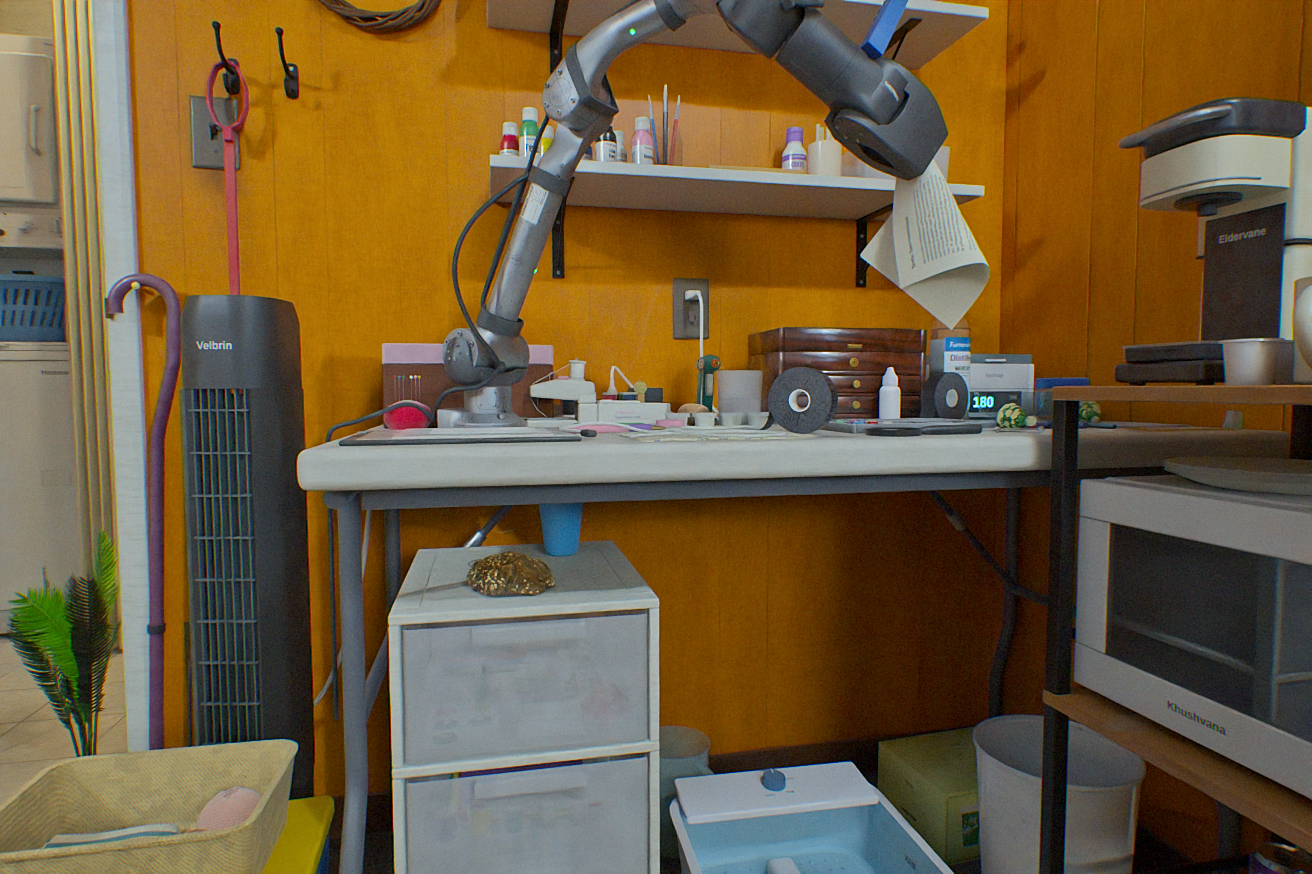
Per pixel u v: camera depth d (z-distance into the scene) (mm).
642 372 1426
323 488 737
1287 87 1009
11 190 2333
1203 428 1072
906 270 892
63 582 2437
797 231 1476
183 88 1232
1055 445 877
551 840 1002
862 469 859
